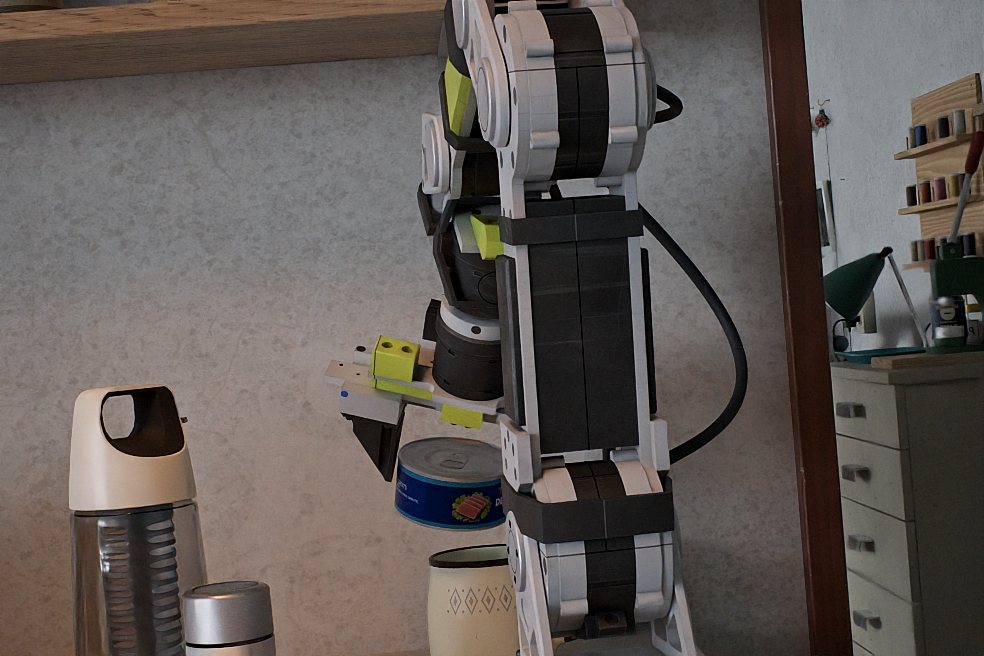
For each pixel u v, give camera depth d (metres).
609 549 0.843
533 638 0.862
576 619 0.856
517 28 0.826
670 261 1.418
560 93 0.816
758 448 1.423
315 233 1.400
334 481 1.402
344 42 1.306
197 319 1.395
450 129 1.018
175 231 1.394
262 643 0.964
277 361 1.399
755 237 1.422
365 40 1.305
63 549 1.390
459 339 1.148
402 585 1.406
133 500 1.017
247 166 1.397
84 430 1.028
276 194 1.398
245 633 0.957
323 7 1.199
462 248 1.102
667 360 1.418
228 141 1.396
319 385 1.401
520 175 0.844
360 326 1.403
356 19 1.211
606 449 0.950
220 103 1.395
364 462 1.404
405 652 1.395
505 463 0.898
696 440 0.988
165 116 1.393
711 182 1.419
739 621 1.423
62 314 1.389
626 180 0.859
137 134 1.391
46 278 1.388
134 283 1.392
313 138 1.400
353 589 1.404
